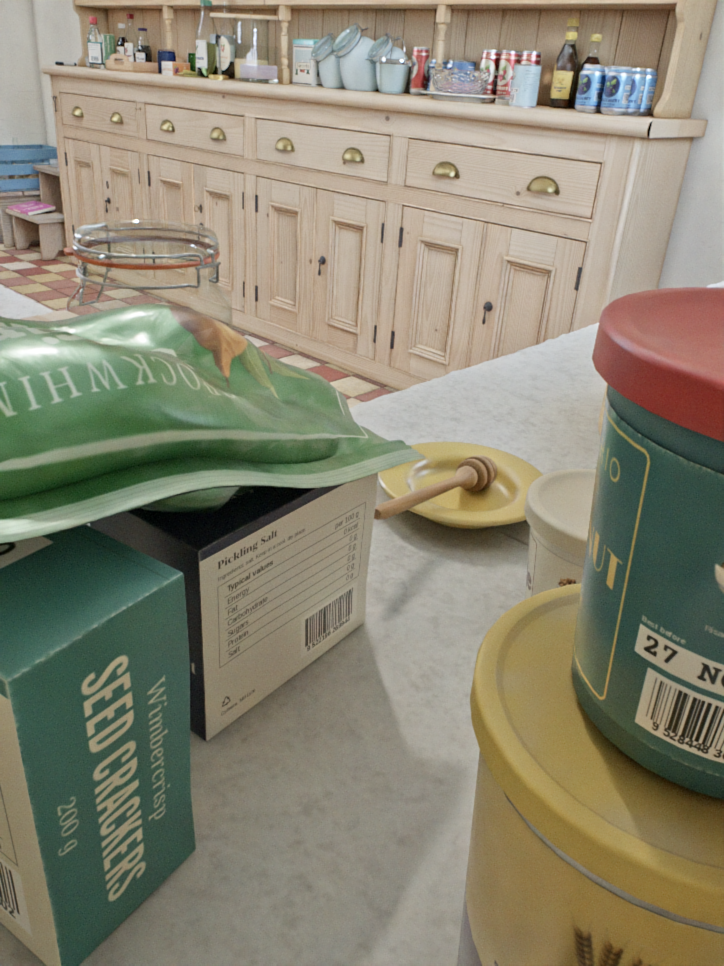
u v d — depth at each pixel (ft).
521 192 7.501
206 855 0.925
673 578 0.468
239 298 11.002
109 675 0.704
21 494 0.685
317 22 9.914
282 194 9.790
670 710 0.504
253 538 1.007
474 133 7.667
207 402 0.857
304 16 10.032
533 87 7.249
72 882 0.755
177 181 11.180
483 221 7.917
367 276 9.198
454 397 2.286
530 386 2.401
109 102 11.805
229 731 1.098
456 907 0.886
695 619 0.466
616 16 7.413
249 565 1.022
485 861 0.641
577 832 0.501
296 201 9.654
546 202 7.352
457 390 2.337
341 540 1.182
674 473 0.445
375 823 0.979
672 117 7.024
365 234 9.008
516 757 0.547
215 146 10.408
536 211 7.438
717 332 0.494
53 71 12.458
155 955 0.819
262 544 1.028
